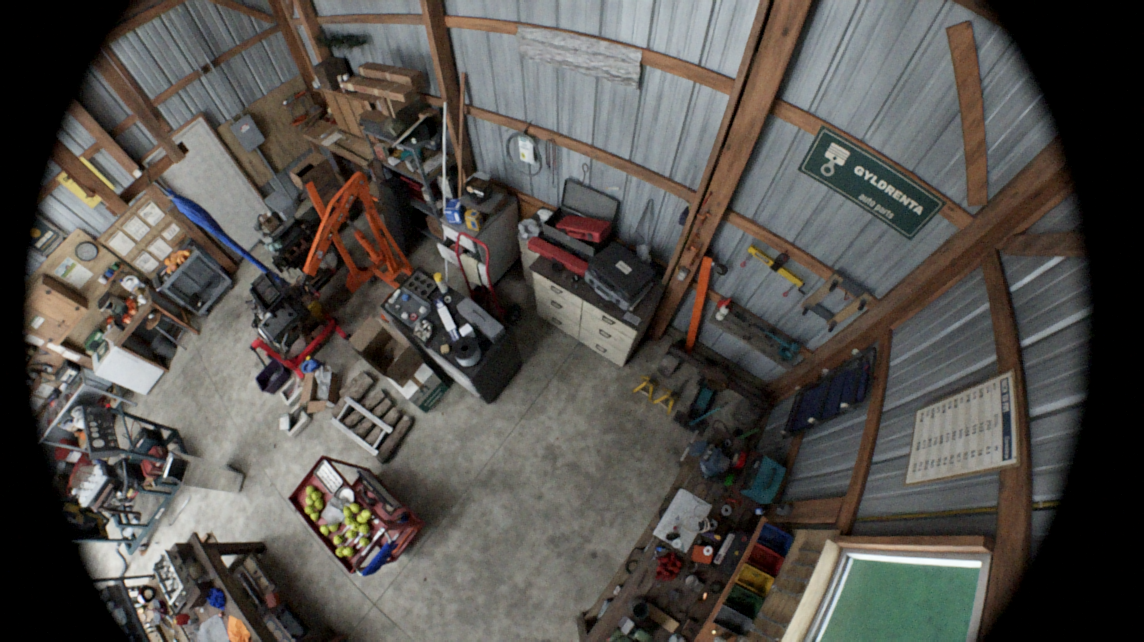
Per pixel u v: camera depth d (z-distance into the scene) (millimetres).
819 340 2352
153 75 2078
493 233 3281
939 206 1140
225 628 1441
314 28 2747
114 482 1877
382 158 3330
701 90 1617
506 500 2821
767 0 947
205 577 1597
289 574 2341
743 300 2614
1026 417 594
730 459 2010
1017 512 490
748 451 2144
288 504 2672
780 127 1501
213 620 1437
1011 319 770
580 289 2757
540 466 2969
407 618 2268
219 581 1603
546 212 3043
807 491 1706
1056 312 603
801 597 1037
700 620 1628
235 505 2596
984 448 692
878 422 1392
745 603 1377
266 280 2599
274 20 2840
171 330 3539
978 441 728
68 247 1983
